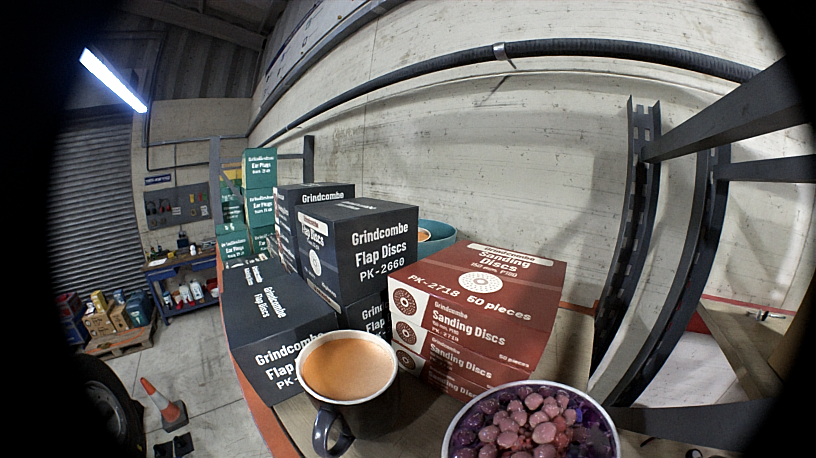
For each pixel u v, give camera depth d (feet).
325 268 0.745
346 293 0.719
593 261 1.149
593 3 0.729
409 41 1.685
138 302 3.123
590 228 1.142
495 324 0.514
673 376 0.707
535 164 1.294
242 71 7.133
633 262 0.974
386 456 0.394
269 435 0.343
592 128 1.027
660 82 0.662
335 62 2.476
